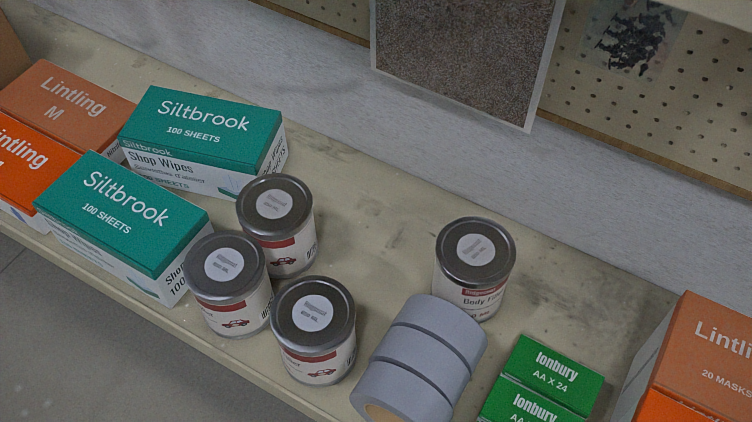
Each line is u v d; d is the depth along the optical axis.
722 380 0.736
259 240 0.956
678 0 0.349
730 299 0.972
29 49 1.334
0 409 1.086
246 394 1.099
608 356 0.964
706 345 0.759
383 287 1.029
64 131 1.124
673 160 0.808
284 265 1.008
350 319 0.861
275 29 1.063
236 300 0.888
